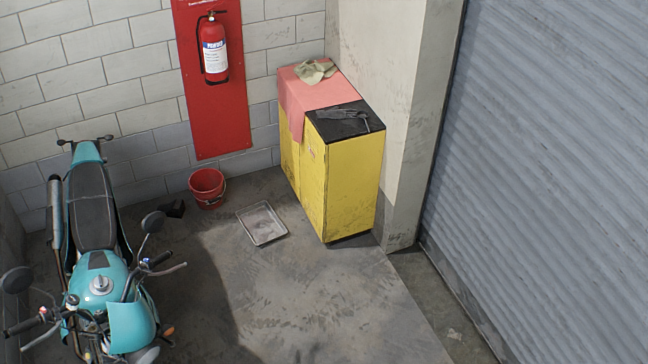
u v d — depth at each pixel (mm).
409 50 2341
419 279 3144
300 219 3483
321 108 2889
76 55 2650
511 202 2297
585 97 1710
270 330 2861
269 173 3801
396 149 2748
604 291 1829
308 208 3339
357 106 2912
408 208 3041
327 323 2906
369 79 2830
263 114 3492
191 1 2731
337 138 2701
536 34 1859
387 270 3191
